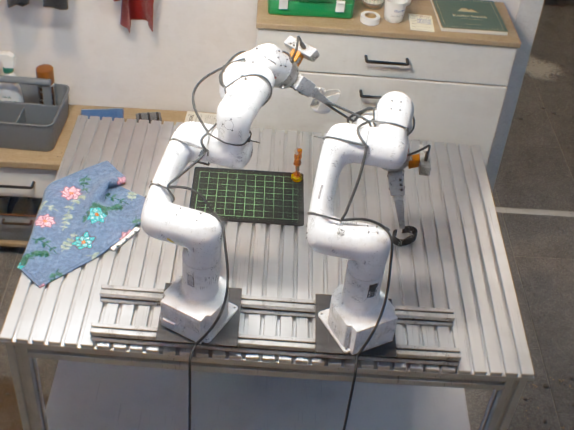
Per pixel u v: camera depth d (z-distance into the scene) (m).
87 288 2.072
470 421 2.776
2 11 2.930
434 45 2.695
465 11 2.783
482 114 2.853
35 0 2.906
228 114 1.825
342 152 1.833
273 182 2.428
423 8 2.801
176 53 3.037
